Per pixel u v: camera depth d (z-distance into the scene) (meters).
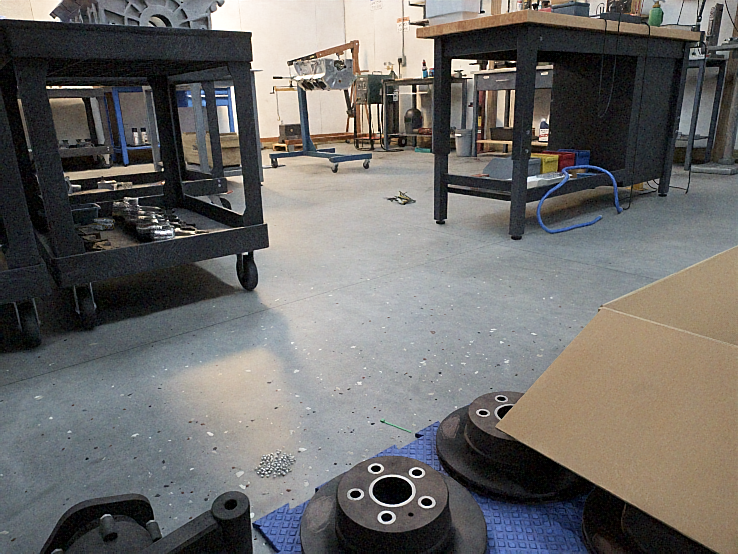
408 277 1.985
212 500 0.893
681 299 1.145
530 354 1.365
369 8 7.676
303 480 0.933
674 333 0.914
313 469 0.961
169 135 2.408
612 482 0.745
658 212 2.937
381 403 1.164
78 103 6.155
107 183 3.074
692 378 0.832
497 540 0.783
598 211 3.007
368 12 7.710
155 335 1.546
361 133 7.934
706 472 0.712
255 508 0.873
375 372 1.298
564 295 1.761
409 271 2.055
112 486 0.933
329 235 2.647
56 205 1.440
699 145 4.806
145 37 1.463
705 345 0.873
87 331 1.588
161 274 2.109
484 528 0.777
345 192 3.888
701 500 0.686
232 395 1.214
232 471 0.962
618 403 0.843
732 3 4.398
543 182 2.674
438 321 1.585
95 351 1.455
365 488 0.783
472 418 0.946
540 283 1.880
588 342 0.965
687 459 0.734
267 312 1.692
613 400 0.850
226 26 7.033
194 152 4.385
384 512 0.736
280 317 1.649
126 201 2.281
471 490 0.882
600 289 1.805
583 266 2.052
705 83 4.667
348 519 0.729
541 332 1.490
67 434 1.087
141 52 1.465
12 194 1.340
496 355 1.365
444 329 1.528
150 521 0.656
